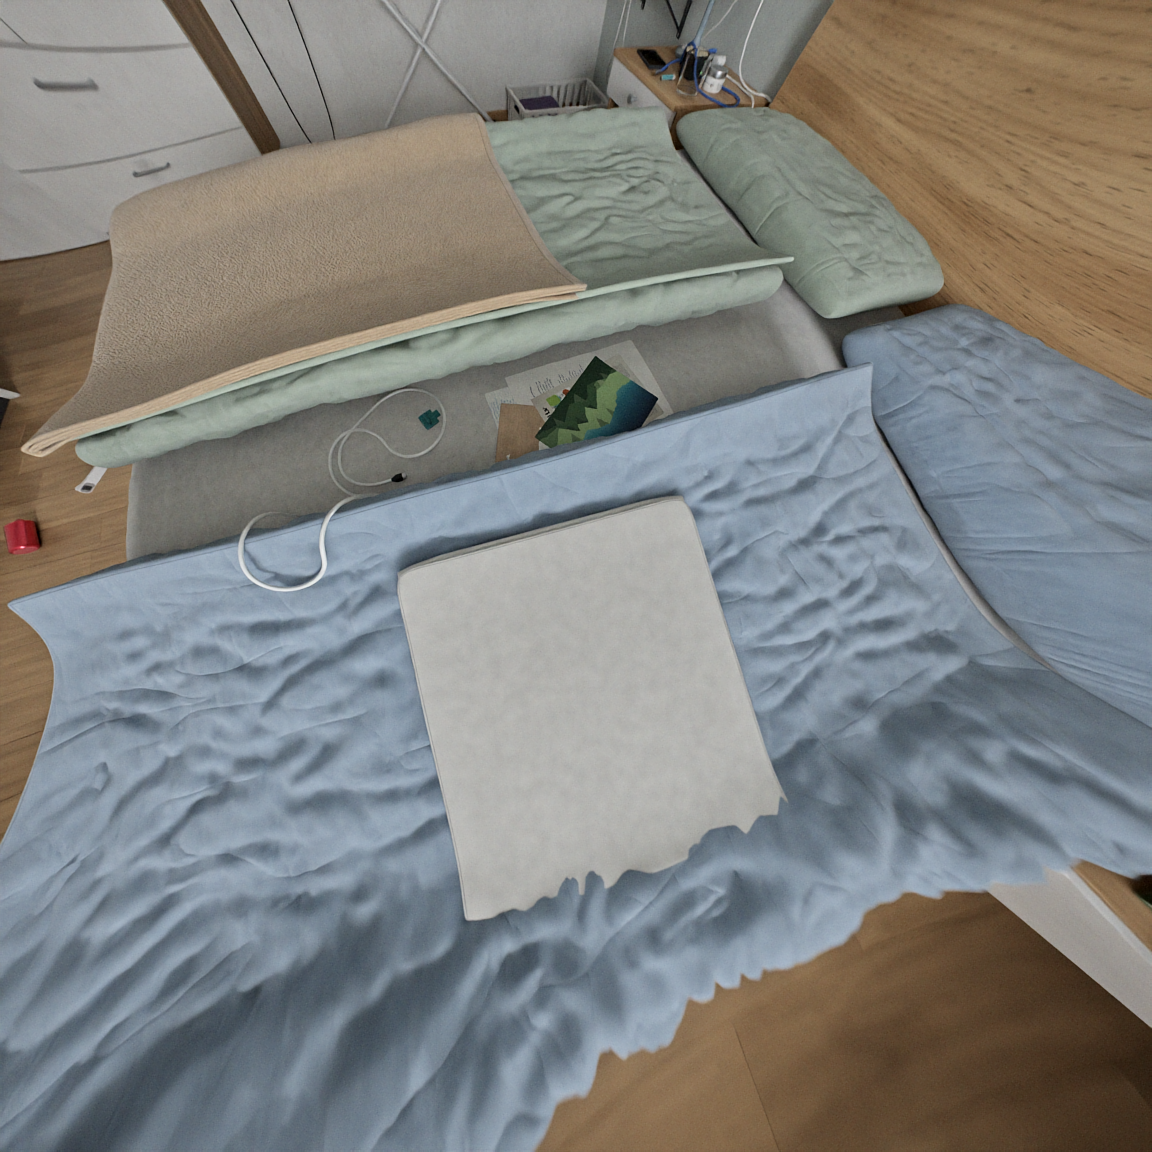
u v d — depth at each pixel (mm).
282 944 250
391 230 516
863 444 422
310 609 351
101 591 324
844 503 396
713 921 239
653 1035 220
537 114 1386
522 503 374
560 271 451
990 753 279
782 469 406
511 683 325
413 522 361
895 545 380
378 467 515
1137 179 434
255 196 532
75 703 318
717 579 371
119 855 274
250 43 1111
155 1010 246
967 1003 631
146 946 255
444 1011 222
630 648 334
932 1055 612
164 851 274
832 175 605
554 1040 215
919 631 345
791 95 739
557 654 334
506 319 477
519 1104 208
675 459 394
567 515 388
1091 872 487
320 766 304
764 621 354
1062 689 307
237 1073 226
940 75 532
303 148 543
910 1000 626
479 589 352
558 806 286
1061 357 448
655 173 619
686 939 234
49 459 1024
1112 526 356
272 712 320
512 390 555
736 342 594
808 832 257
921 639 341
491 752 303
